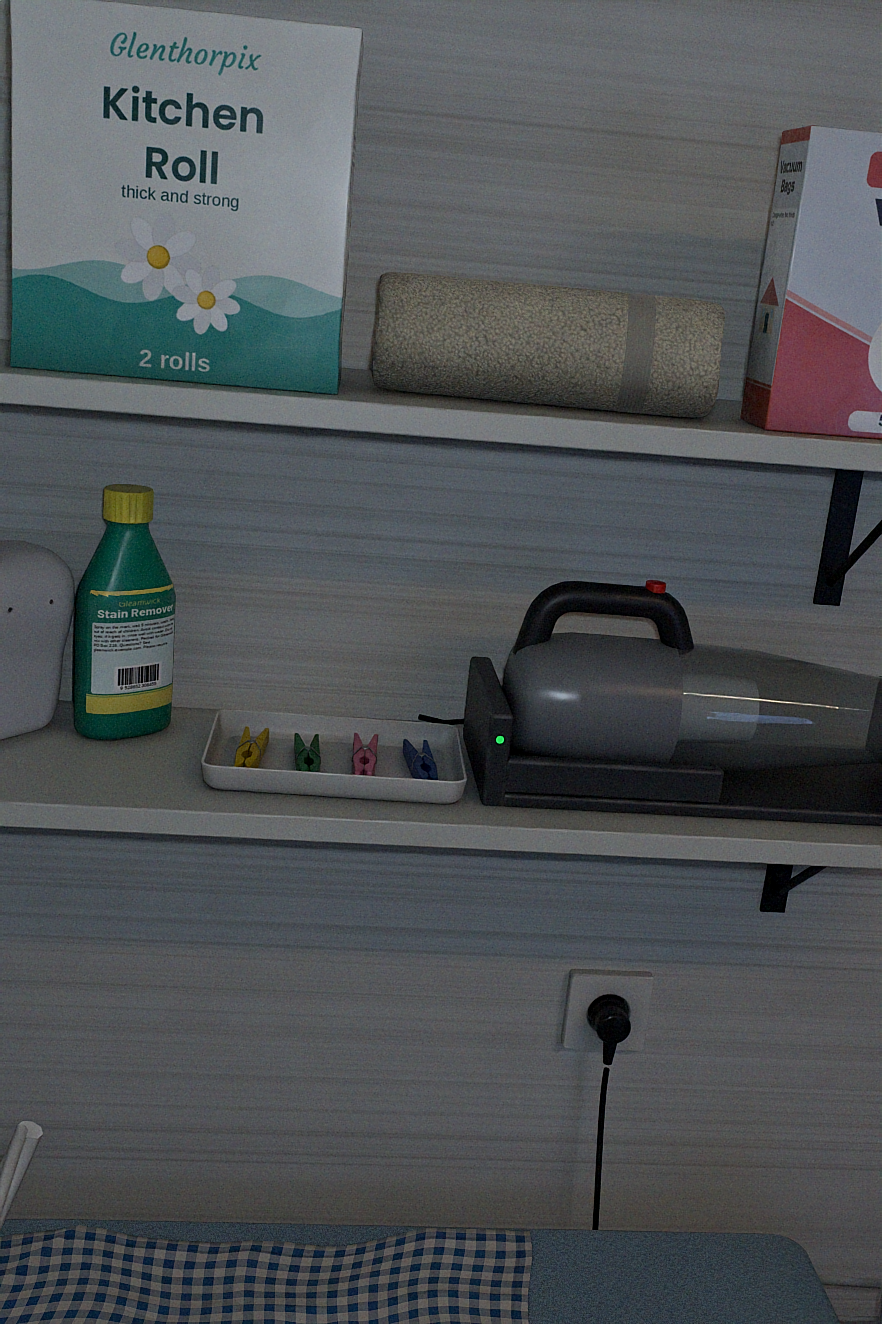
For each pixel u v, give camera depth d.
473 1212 1.406
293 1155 1.369
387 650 1.222
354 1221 1.398
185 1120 1.348
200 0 1.057
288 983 1.312
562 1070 1.364
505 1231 1.292
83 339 0.938
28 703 1.107
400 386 0.998
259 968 1.305
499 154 1.107
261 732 1.132
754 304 1.158
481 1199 1.402
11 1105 1.328
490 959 1.322
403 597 1.209
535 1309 1.208
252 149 0.907
